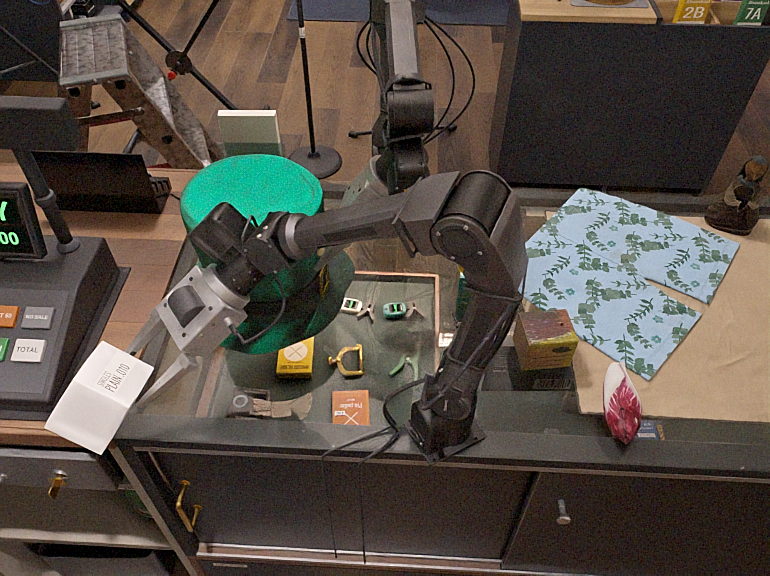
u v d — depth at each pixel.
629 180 2.662
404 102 0.798
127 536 1.319
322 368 1.303
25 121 0.862
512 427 1.477
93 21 2.192
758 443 1.190
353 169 2.889
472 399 0.823
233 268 0.826
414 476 1.026
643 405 0.962
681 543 1.116
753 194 1.159
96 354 0.840
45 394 0.929
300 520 1.183
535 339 0.962
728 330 1.059
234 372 1.296
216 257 0.822
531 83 2.362
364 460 0.908
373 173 0.887
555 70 2.319
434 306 1.413
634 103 2.398
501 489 1.043
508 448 0.924
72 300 0.989
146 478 1.027
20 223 0.977
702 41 2.210
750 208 1.172
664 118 2.439
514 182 2.828
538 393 1.539
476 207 0.604
